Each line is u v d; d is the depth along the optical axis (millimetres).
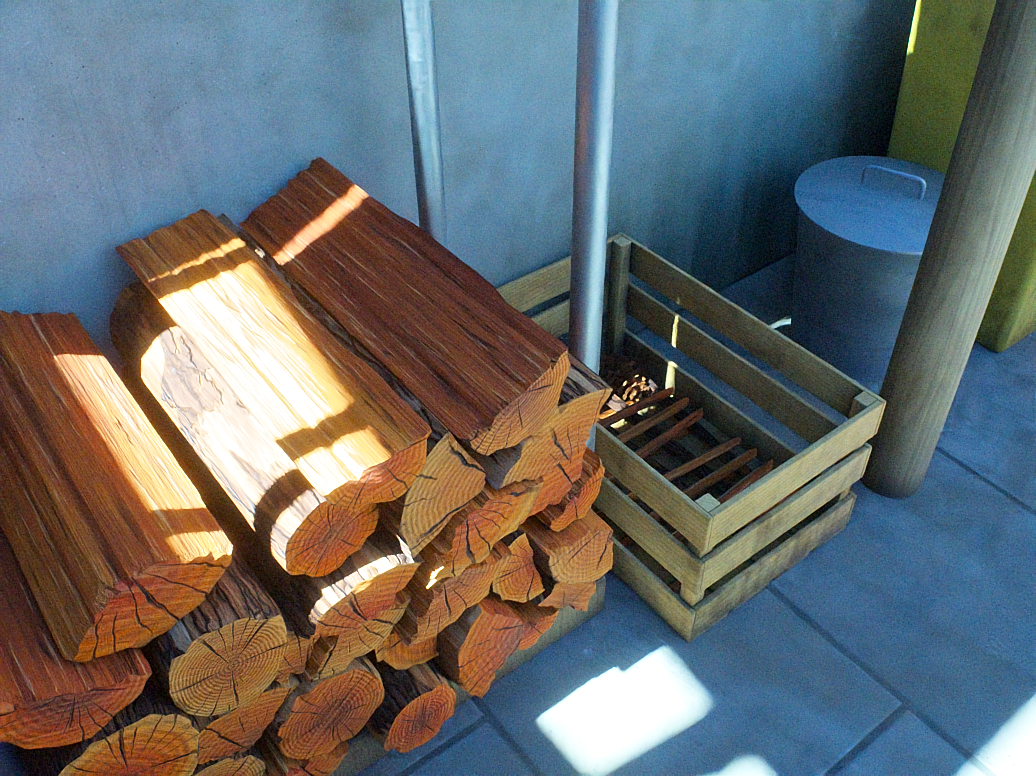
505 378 868
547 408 888
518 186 1376
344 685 961
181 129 1025
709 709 1187
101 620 724
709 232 1721
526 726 1172
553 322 1541
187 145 1039
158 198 1050
